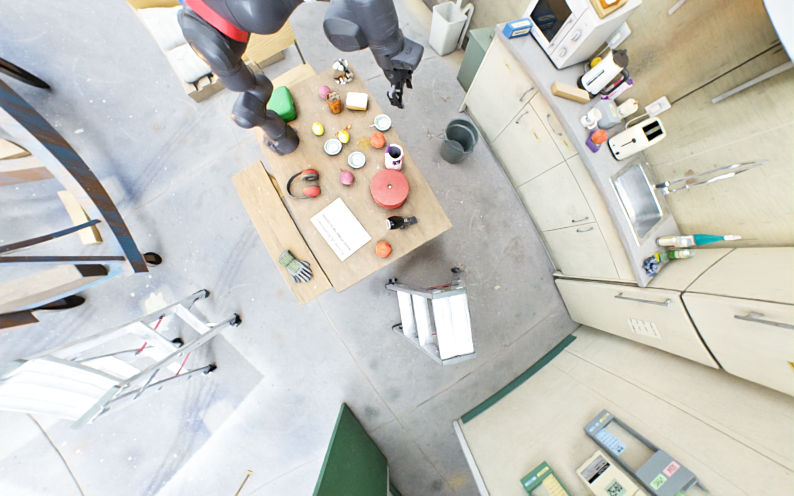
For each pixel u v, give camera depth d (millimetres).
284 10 360
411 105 1894
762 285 770
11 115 1269
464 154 1740
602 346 1575
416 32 1955
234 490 1504
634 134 918
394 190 991
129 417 1445
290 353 1654
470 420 1699
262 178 1273
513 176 1790
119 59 1588
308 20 1823
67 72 1542
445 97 1941
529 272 1942
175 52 1421
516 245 1939
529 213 1937
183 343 1525
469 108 1791
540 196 1621
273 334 1646
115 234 1285
